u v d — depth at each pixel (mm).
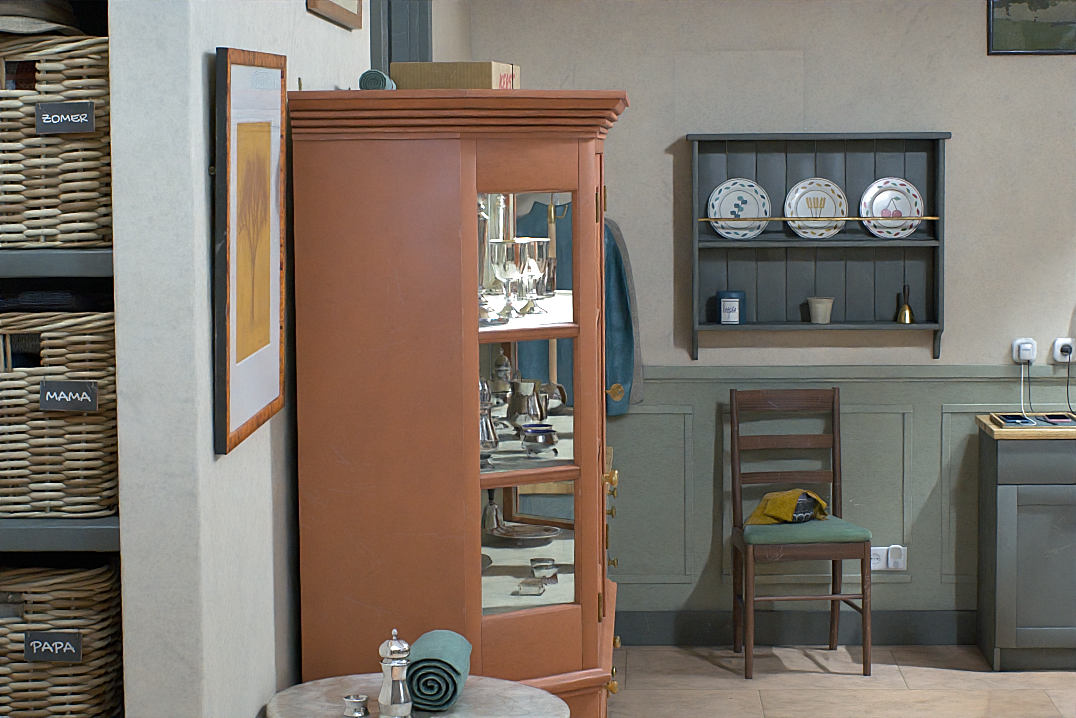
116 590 3446
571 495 6627
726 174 8194
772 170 8178
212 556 3291
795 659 8079
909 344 8216
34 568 3361
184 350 3182
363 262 3907
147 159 3162
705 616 8310
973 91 8133
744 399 8147
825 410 8242
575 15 8170
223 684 3370
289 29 4025
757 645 8312
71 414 3338
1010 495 7781
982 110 8137
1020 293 8184
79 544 3301
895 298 8197
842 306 8207
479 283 4069
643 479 8297
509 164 3946
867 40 8134
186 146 3159
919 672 7857
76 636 3367
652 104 8185
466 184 3897
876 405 8233
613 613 4648
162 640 3218
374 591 3953
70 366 3319
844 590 8299
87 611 3369
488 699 3682
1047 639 7816
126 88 3156
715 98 8173
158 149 3161
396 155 3889
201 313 3219
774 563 8302
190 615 3213
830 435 8158
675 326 8246
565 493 6617
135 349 3185
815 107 8161
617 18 8165
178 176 3163
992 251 8176
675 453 8284
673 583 8320
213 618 3296
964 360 8213
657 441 8283
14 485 3360
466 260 3907
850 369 8217
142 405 3191
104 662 3406
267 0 3791
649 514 8307
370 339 3917
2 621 3373
